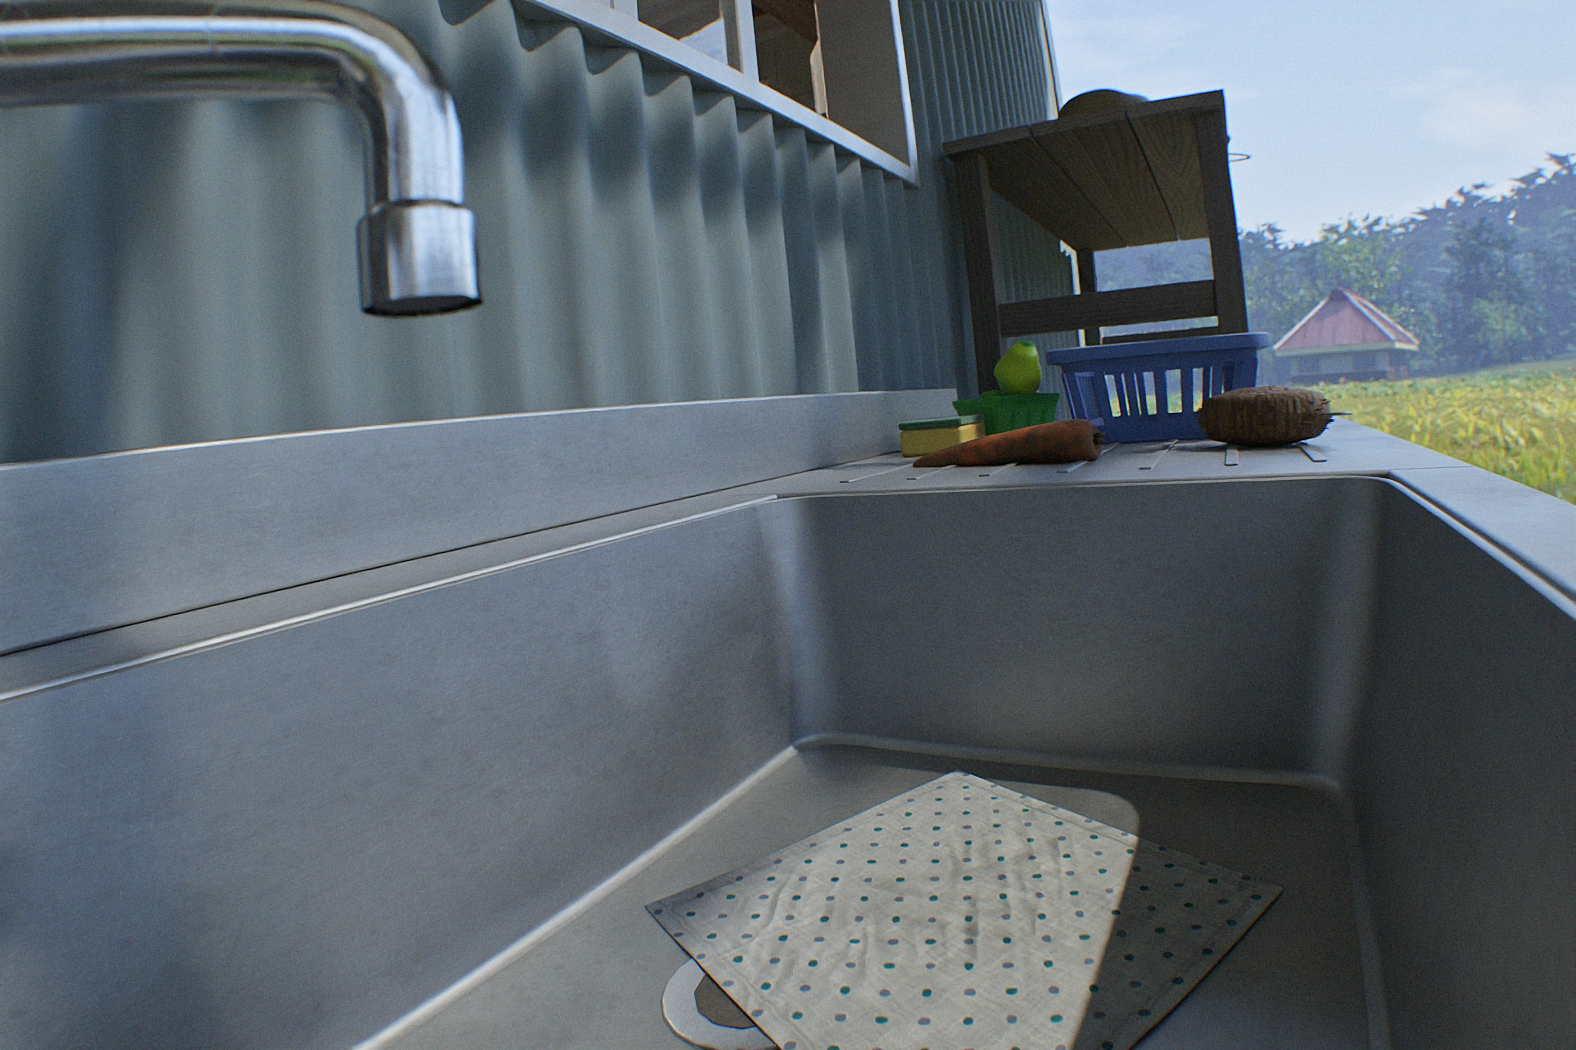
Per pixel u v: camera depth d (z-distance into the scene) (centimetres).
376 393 39.2
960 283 120.2
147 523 25.8
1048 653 43.9
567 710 35.1
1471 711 18.0
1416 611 25.5
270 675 23.6
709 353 62.5
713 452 58.9
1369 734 31.6
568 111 49.4
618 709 37.8
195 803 20.6
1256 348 62.1
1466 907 15.5
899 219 98.2
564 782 34.3
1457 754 18.7
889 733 49.6
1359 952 23.4
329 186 34.8
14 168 22.4
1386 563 31.7
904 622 48.5
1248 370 61.7
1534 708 13.6
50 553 22.4
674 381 61.1
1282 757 37.4
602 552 38.2
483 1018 25.8
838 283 83.0
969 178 110.2
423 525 37.6
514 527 42.7
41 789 16.6
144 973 17.9
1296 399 49.1
